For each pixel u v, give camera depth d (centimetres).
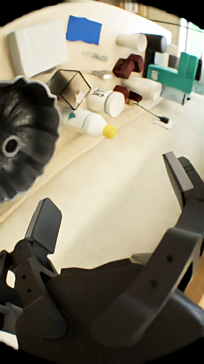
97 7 27.2
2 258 8.8
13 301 7.2
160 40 41.2
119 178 48.9
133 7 92.7
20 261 7.9
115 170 51.0
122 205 42.9
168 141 63.0
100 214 41.1
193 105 98.9
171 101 96.8
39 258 9.4
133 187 46.9
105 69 48.5
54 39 25.4
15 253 8.6
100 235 37.5
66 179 48.1
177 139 64.6
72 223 39.2
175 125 73.0
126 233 37.9
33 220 10.6
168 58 92.6
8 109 31.2
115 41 43.7
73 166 51.6
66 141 55.4
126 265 5.7
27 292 5.5
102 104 49.2
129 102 64.9
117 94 47.4
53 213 12.3
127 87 61.2
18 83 23.9
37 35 21.6
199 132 71.5
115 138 62.0
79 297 5.2
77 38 32.4
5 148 28.8
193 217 5.5
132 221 40.0
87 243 36.1
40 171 40.0
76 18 26.6
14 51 22.0
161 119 70.3
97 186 46.8
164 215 41.1
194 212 5.7
